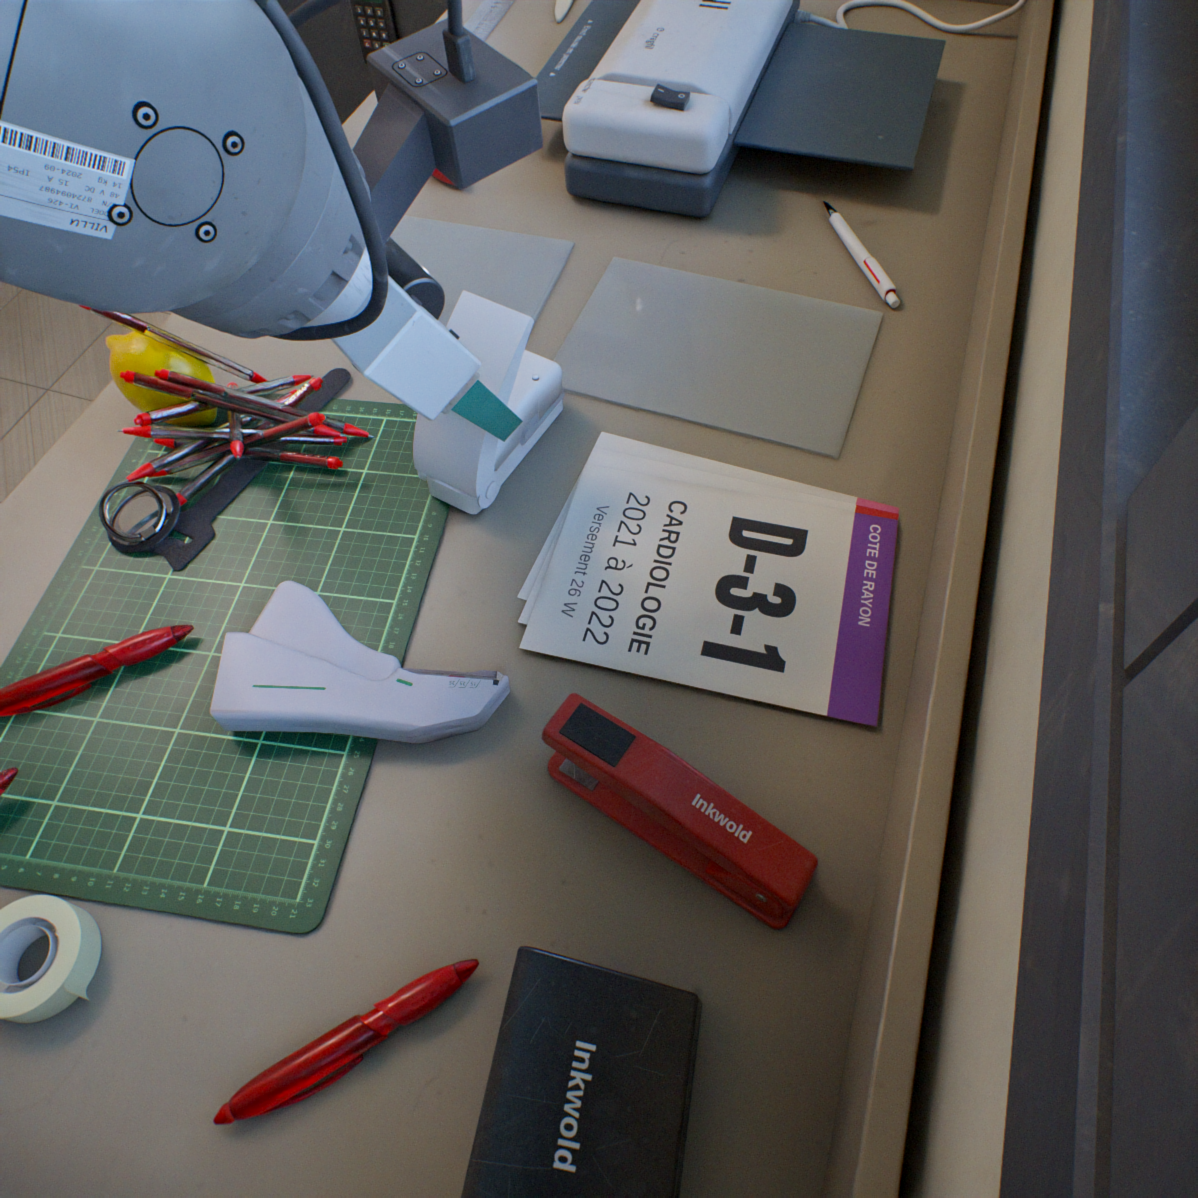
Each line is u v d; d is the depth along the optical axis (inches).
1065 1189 7.37
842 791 17.99
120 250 9.37
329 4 13.88
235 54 9.08
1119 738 9.28
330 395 24.77
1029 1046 8.90
